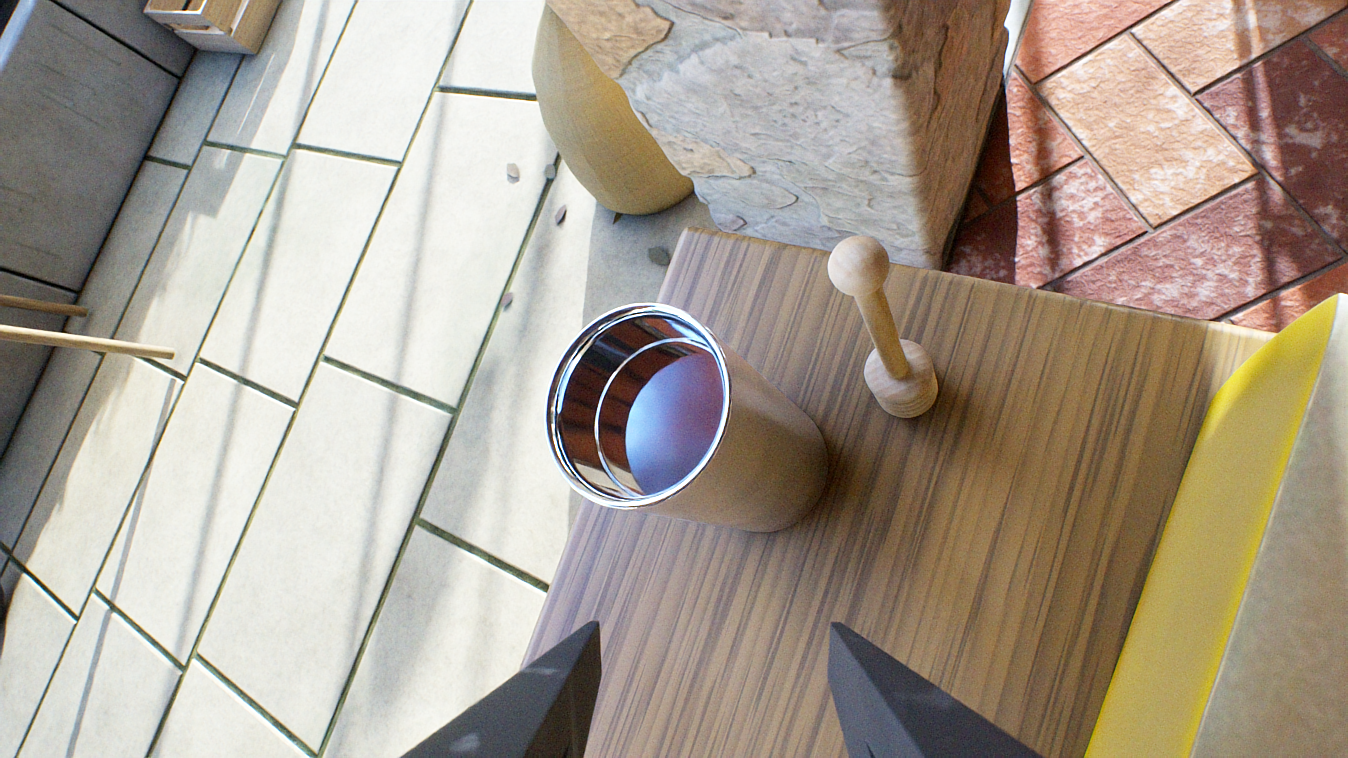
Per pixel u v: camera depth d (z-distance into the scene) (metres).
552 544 1.146
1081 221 0.939
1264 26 0.909
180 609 1.475
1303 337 0.137
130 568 1.579
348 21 1.795
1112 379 0.209
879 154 0.708
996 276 0.966
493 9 1.560
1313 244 0.827
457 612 1.187
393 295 1.455
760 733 0.224
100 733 1.477
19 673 1.648
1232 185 0.878
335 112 1.708
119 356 1.823
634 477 0.174
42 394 1.932
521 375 1.263
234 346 1.632
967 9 0.702
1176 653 0.143
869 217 0.862
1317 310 0.135
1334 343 0.122
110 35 1.904
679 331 0.170
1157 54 0.954
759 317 0.262
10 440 1.939
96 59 1.878
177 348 1.724
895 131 0.658
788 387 0.250
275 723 1.296
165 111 2.046
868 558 0.224
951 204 0.929
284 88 1.830
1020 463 0.213
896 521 0.224
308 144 1.721
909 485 0.225
